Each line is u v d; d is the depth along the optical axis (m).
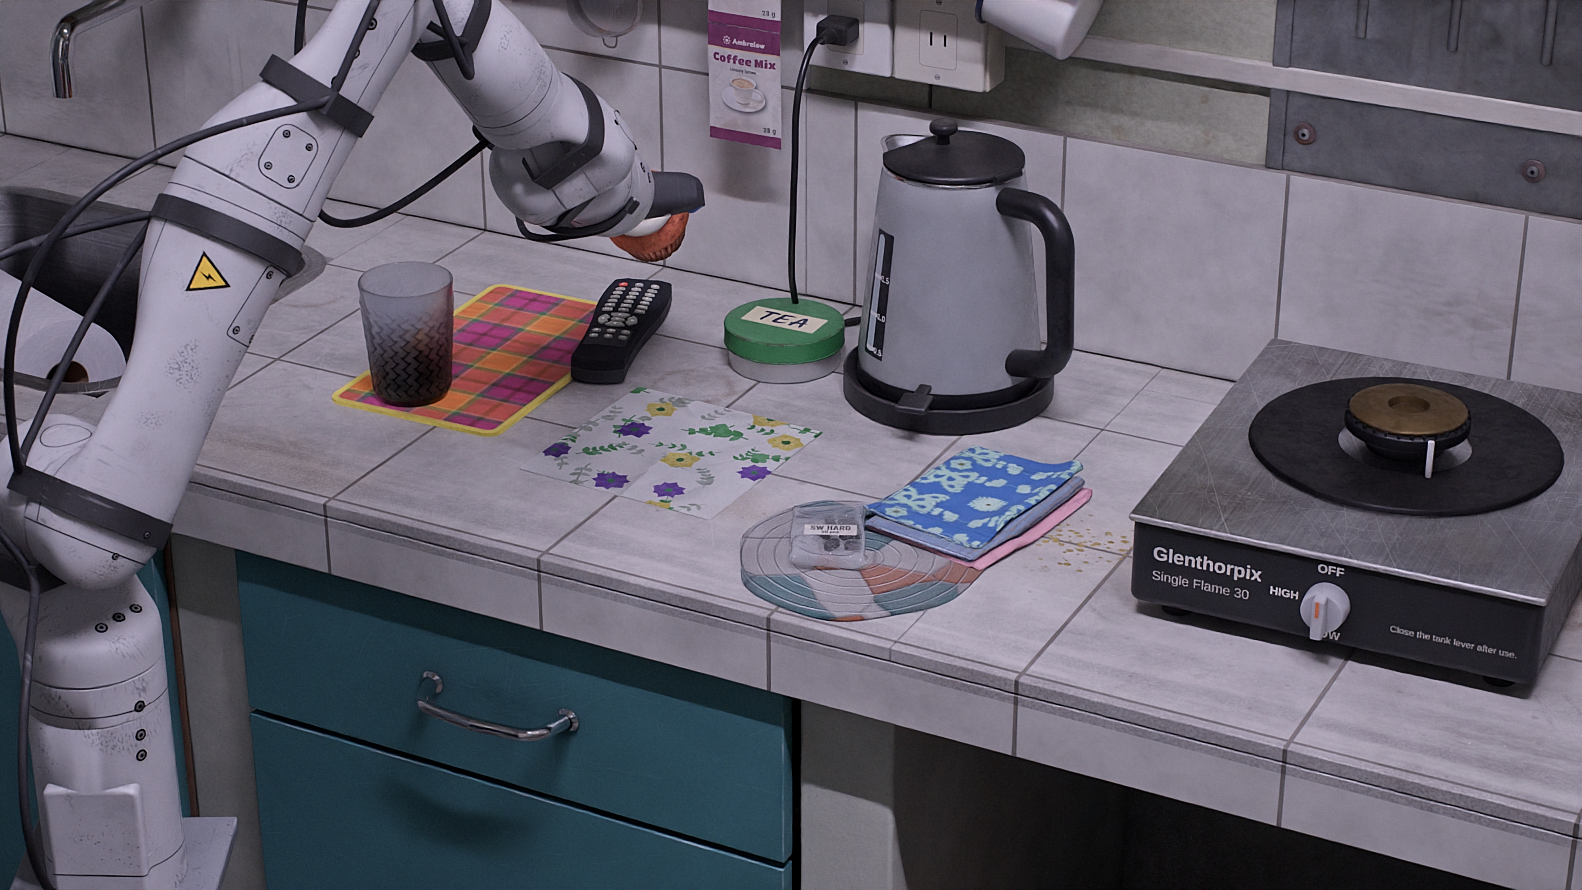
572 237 2.276
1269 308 2.534
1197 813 2.773
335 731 2.492
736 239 2.764
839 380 2.585
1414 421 2.224
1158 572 2.178
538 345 2.645
